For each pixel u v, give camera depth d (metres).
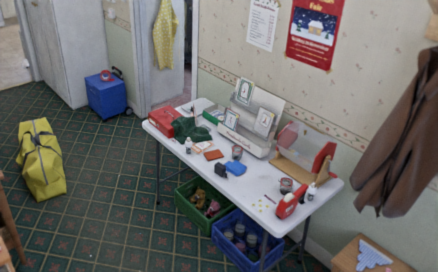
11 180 3.130
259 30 2.204
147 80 3.753
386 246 1.987
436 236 1.742
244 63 2.402
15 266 2.426
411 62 1.577
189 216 2.739
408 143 1.551
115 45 3.862
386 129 1.608
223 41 2.495
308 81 2.042
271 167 2.122
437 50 1.414
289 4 1.975
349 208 2.104
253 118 2.256
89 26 3.791
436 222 1.720
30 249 2.538
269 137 2.128
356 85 1.818
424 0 1.461
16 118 3.957
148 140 3.600
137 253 2.502
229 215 2.573
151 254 2.495
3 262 1.017
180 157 2.243
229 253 2.433
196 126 2.485
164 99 4.225
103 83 3.767
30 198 2.949
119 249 2.531
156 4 3.604
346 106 1.902
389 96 1.703
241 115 2.327
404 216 1.842
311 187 1.853
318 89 2.006
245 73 2.426
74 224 2.721
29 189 2.910
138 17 3.366
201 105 2.684
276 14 2.065
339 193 2.126
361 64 1.761
